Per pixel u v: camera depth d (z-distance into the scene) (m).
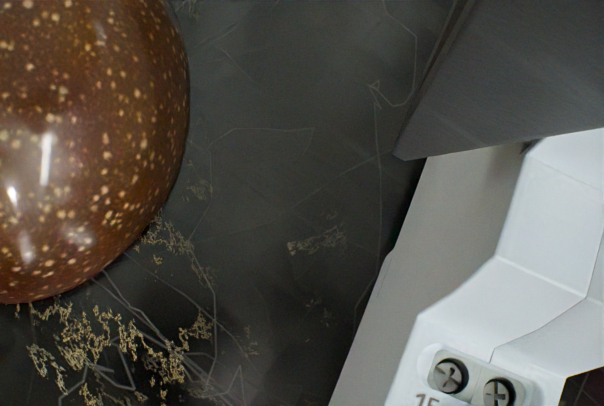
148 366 0.108
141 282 0.111
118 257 0.112
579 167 0.071
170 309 0.111
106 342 0.108
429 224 0.100
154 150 0.104
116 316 0.109
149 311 0.110
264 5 0.129
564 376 0.086
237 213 0.117
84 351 0.107
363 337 0.108
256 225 0.117
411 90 0.129
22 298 0.105
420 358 0.084
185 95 0.112
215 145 0.120
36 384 0.104
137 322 0.109
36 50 0.091
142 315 0.110
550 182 0.072
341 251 0.118
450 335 0.086
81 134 0.094
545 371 0.086
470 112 0.060
